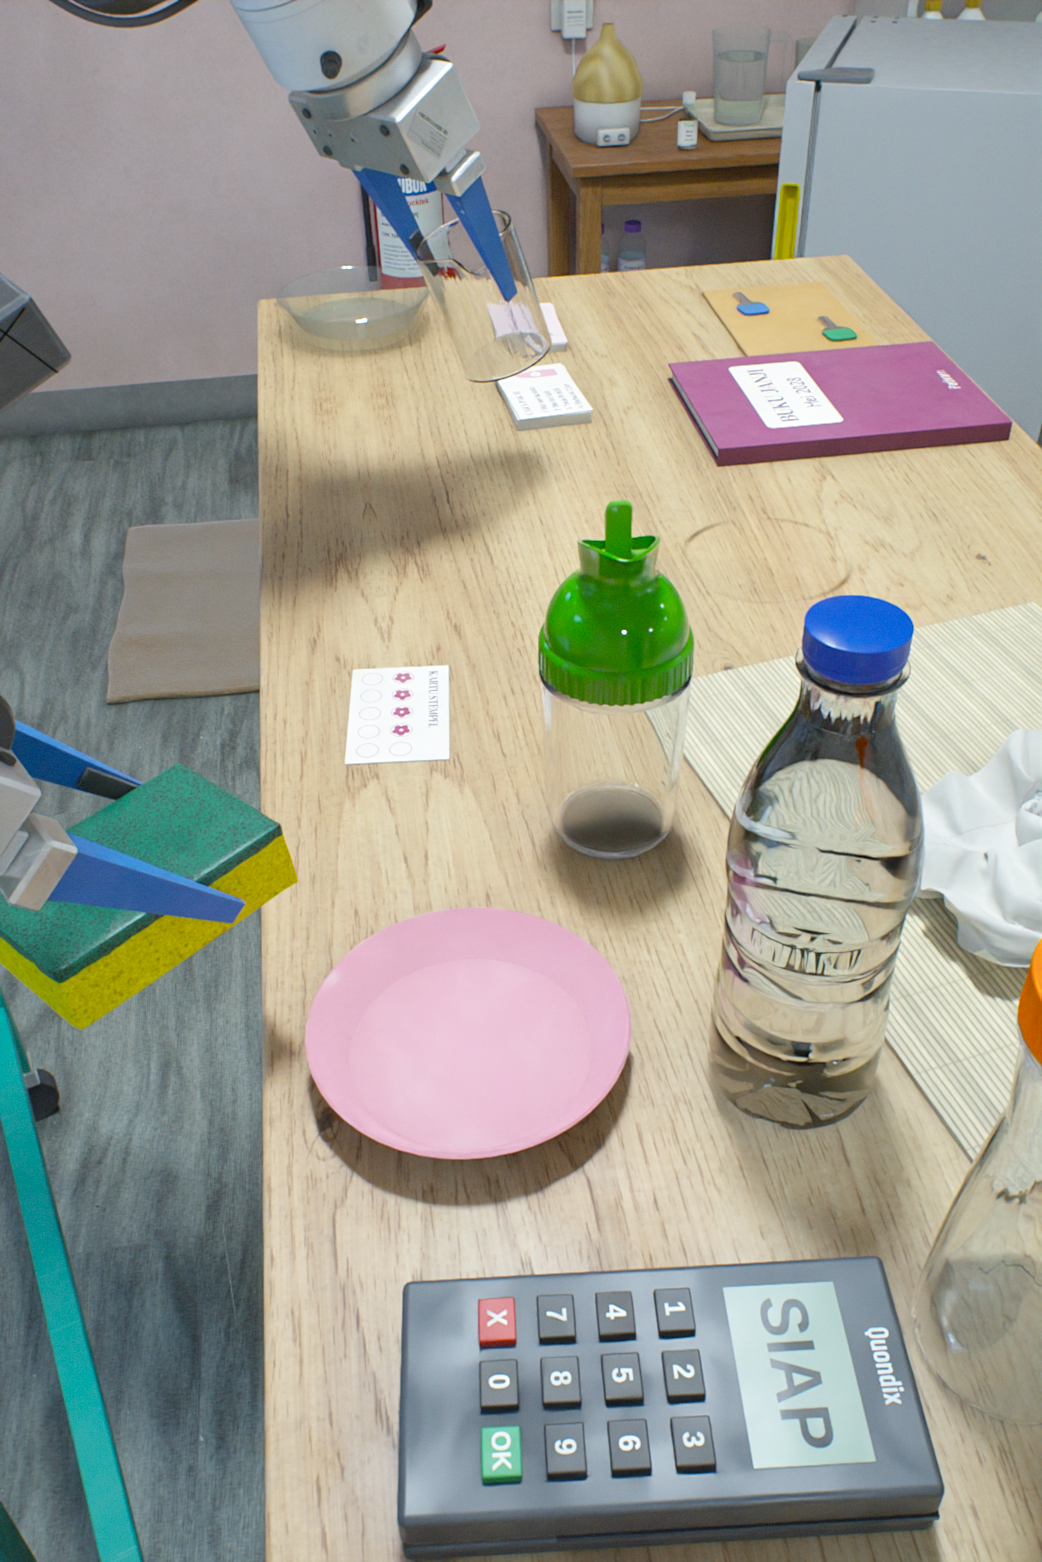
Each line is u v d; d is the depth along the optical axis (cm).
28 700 231.6
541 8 272.9
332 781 70.0
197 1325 143.7
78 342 300.2
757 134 259.7
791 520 89.7
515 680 76.5
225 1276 148.0
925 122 196.3
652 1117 53.5
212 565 263.4
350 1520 42.2
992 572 84.1
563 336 112.8
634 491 93.3
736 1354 43.0
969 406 99.2
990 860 60.6
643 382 107.2
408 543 88.6
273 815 68.0
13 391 38.2
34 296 292.8
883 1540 41.4
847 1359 42.8
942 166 199.2
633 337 114.3
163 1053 172.0
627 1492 39.9
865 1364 42.7
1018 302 207.4
